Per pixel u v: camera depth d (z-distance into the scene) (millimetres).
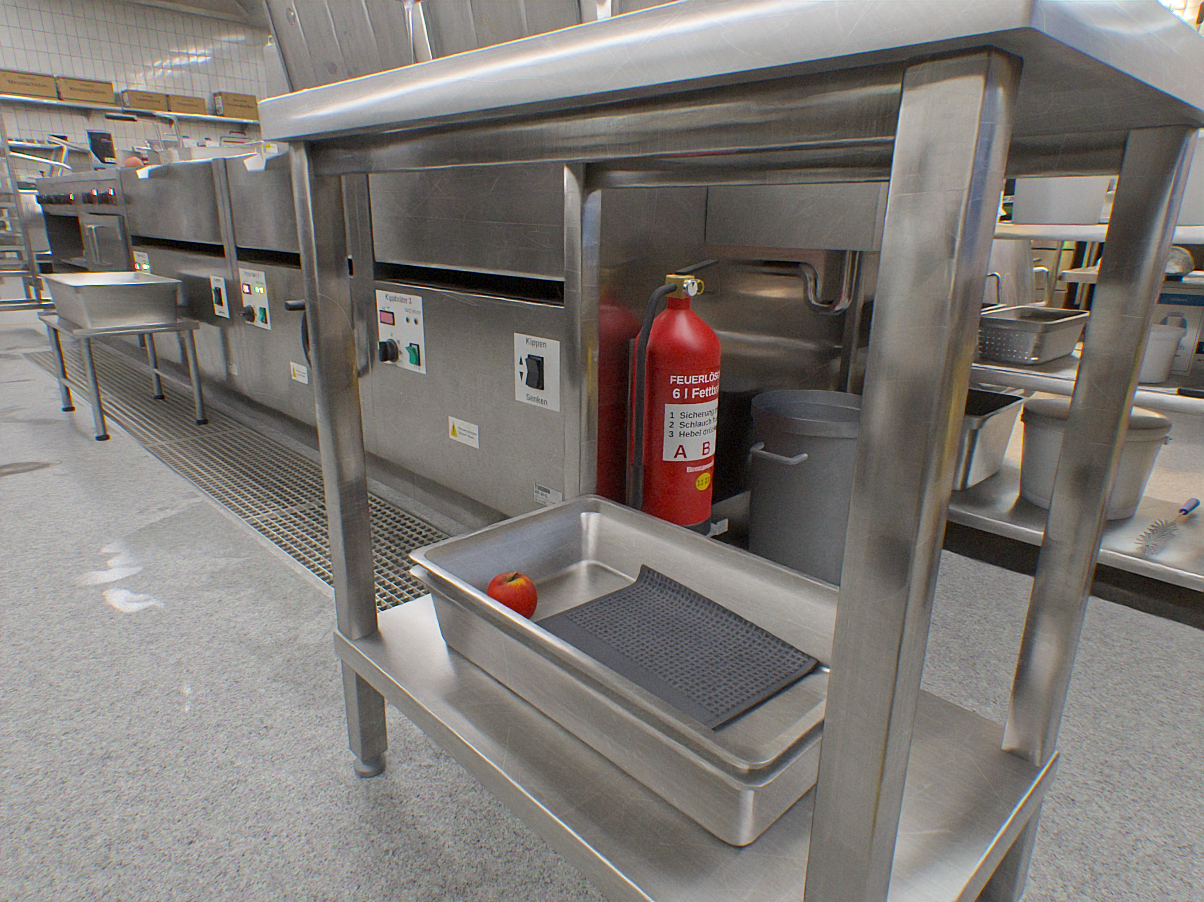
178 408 3003
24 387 3286
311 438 2482
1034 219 1544
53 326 2644
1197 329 1571
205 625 1428
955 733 817
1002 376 1617
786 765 620
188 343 2674
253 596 1536
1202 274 3210
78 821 972
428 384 1691
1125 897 885
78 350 4175
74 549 1740
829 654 876
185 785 1033
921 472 383
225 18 9615
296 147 810
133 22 9031
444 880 890
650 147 476
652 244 1327
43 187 4199
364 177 1714
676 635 943
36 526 1862
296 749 1102
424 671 912
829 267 1754
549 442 1418
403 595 1566
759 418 1515
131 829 960
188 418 2852
